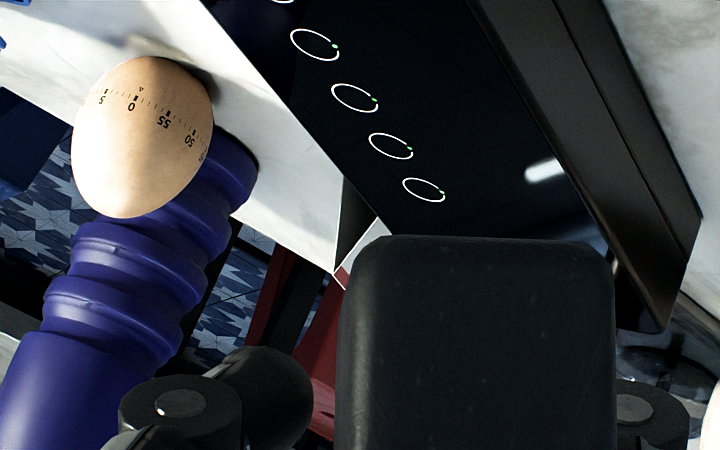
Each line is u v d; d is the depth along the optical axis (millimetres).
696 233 621
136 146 651
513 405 93
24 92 784
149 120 653
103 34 682
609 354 95
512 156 511
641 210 564
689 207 610
